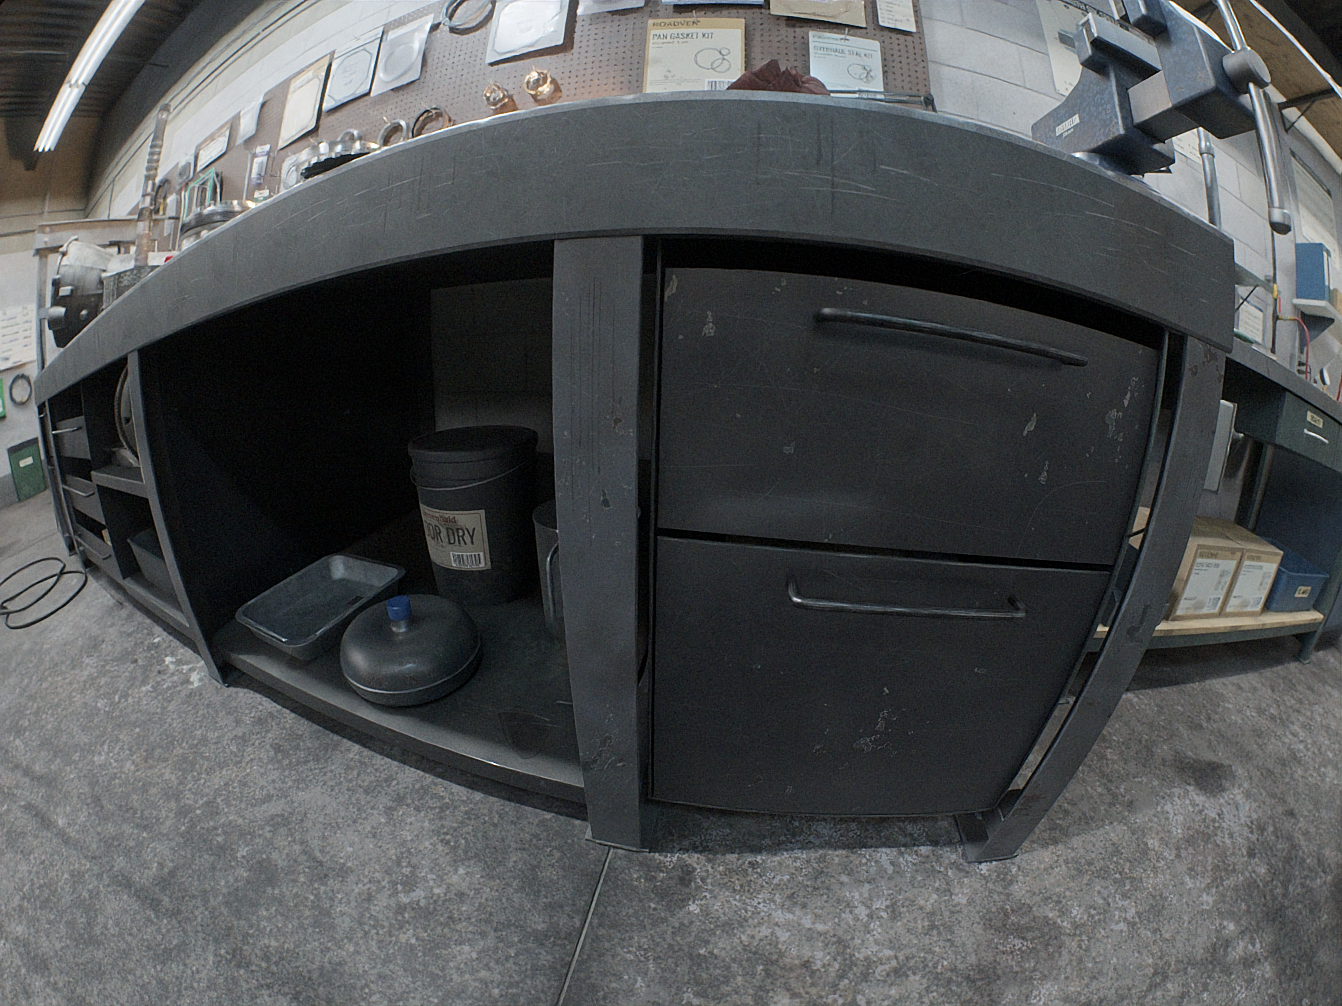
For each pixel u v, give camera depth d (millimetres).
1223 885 256
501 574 1026
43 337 764
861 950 423
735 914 497
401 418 1486
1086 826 519
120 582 864
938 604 429
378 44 1069
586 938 452
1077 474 362
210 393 734
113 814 315
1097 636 781
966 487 389
